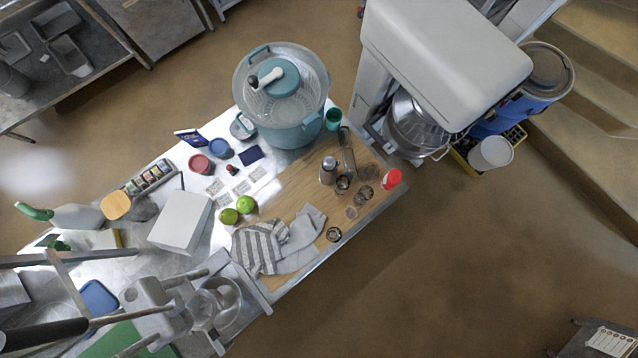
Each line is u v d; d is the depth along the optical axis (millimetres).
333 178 1019
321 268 1911
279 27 2378
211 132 1182
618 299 1901
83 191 2007
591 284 1921
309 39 2355
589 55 1899
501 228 2002
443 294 1887
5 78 1782
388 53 993
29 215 823
